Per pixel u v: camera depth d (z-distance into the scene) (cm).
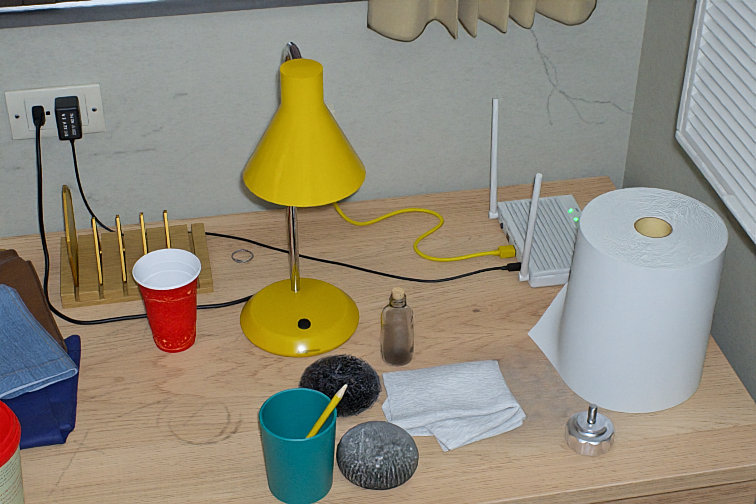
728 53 122.9
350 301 161.3
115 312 162.1
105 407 147.8
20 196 173.9
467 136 182.3
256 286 166.7
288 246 174.1
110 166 174.0
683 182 170.2
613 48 178.7
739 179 122.6
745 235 153.8
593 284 141.4
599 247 139.4
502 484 138.2
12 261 163.5
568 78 180.0
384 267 170.3
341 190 134.2
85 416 146.5
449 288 166.6
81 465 140.2
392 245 174.4
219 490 137.3
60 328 159.4
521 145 185.0
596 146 187.6
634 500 145.0
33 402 147.0
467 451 142.2
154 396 149.3
